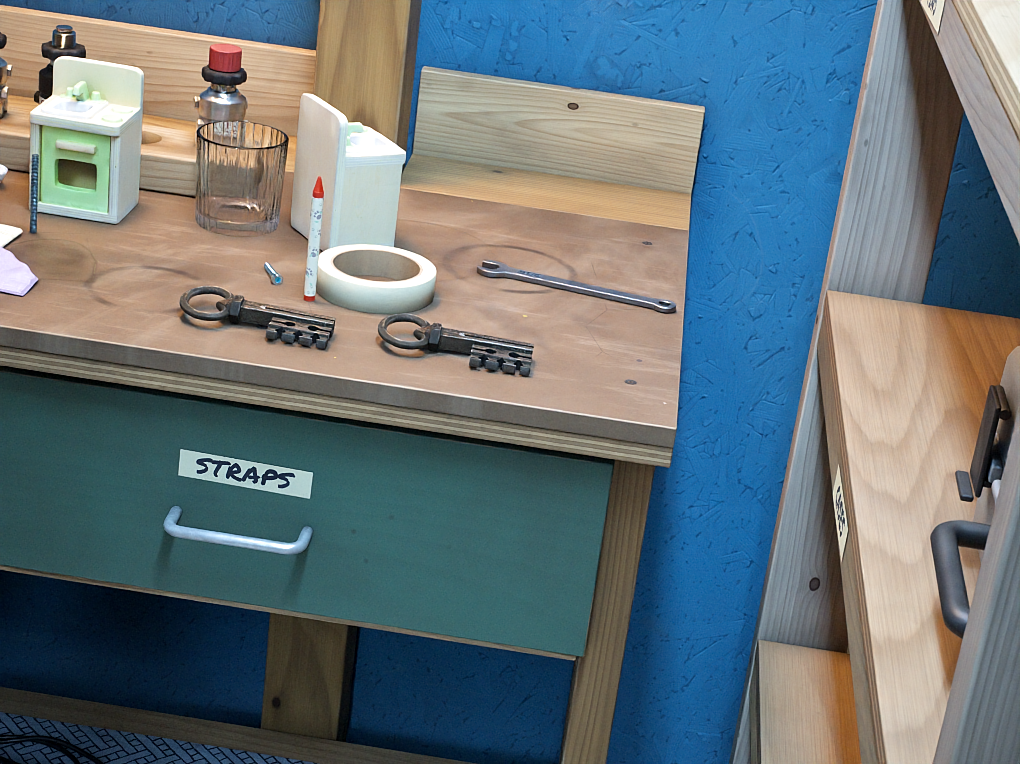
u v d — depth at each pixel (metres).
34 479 1.643
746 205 2.114
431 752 2.422
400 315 1.633
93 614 2.396
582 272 1.830
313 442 1.603
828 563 1.915
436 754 2.422
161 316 1.616
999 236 2.098
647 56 2.063
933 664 1.209
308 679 2.233
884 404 1.575
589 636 1.668
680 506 2.259
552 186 2.058
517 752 2.409
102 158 1.775
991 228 2.096
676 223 1.995
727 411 2.208
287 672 2.232
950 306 2.133
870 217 1.778
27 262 1.689
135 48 2.094
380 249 1.752
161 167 1.881
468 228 1.904
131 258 1.726
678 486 2.249
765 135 2.082
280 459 1.612
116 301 1.633
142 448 1.621
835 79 2.052
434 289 1.724
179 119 2.119
